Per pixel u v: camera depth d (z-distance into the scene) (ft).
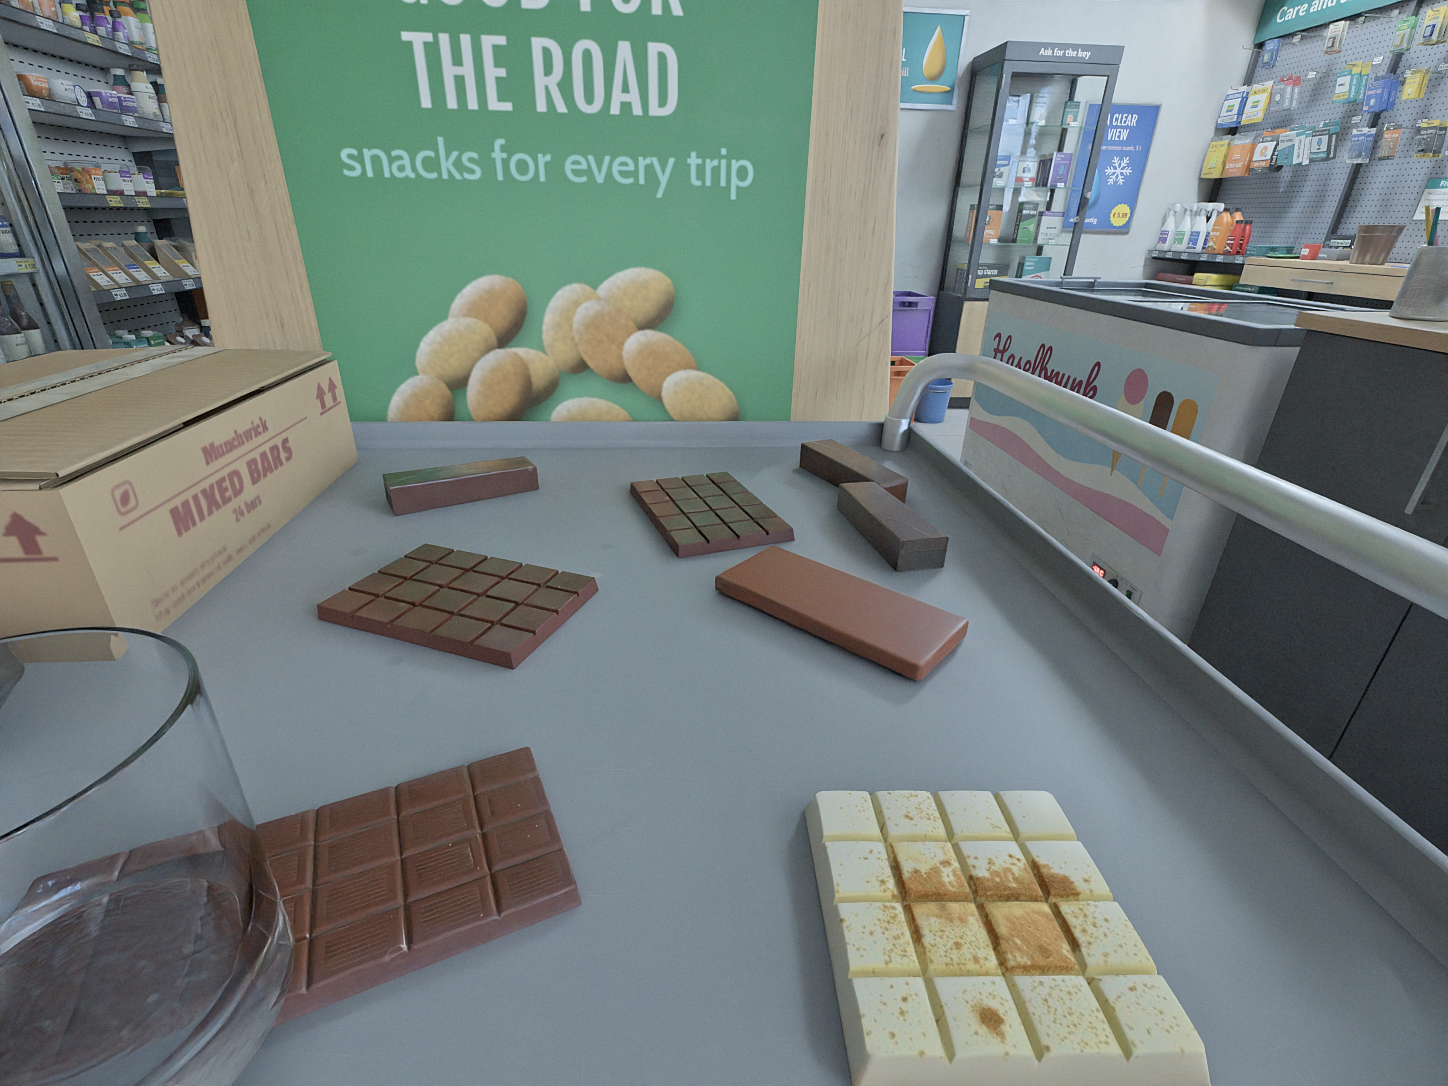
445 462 1.911
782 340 2.252
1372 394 4.080
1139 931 0.680
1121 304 6.106
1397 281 9.043
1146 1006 0.577
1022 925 0.642
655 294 2.159
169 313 9.896
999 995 0.584
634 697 0.994
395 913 0.653
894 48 1.931
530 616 1.134
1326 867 0.753
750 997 0.614
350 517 1.555
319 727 0.923
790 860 0.746
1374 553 0.868
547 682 1.022
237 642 1.099
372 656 1.072
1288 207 12.145
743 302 2.190
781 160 2.026
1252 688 4.944
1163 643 1.041
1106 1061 0.548
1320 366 4.397
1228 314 7.269
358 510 1.593
